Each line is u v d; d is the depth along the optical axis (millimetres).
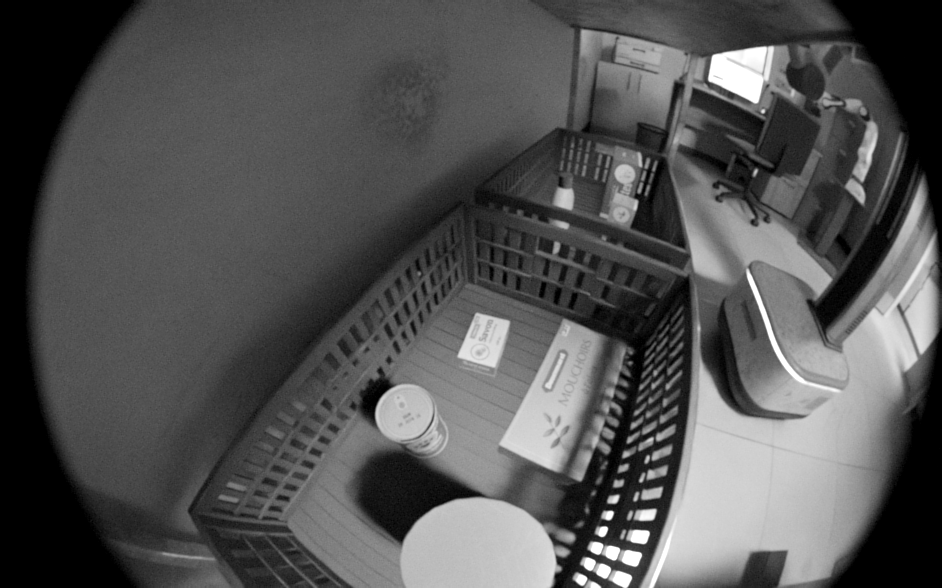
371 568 232
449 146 584
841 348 316
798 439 401
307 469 294
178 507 159
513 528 172
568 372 380
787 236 1201
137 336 139
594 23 773
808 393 331
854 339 560
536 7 615
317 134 298
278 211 294
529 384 435
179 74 94
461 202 457
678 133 1046
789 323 413
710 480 424
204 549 155
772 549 213
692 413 204
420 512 300
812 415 431
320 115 287
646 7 382
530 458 300
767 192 1398
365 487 317
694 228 1139
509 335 503
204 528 108
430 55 398
